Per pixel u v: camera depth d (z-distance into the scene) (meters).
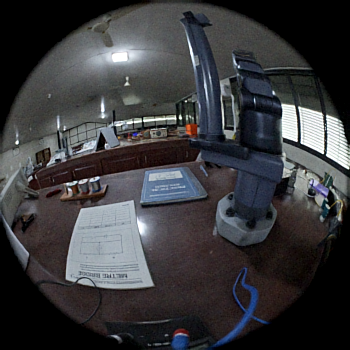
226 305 0.080
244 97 0.149
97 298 0.080
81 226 0.262
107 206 0.365
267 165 0.147
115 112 8.119
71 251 0.167
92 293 0.087
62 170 1.469
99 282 0.120
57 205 0.342
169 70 2.225
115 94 4.225
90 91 2.775
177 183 0.474
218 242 0.227
